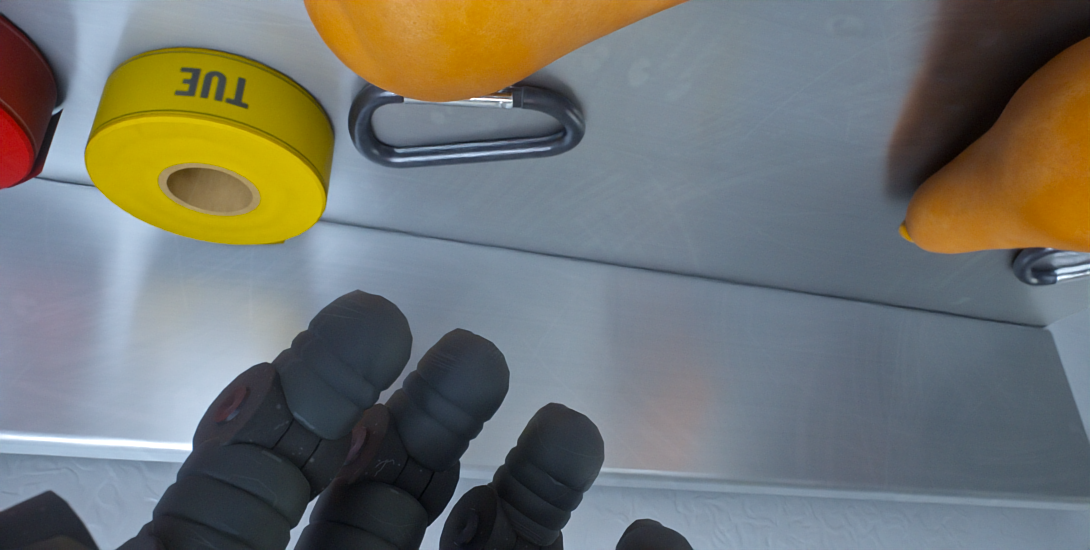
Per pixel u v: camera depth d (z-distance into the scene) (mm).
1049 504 392
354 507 106
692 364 349
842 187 310
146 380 269
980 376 407
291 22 225
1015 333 431
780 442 347
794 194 313
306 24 226
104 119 225
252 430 94
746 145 283
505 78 160
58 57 235
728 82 253
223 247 299
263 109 232
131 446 259
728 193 311
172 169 240
